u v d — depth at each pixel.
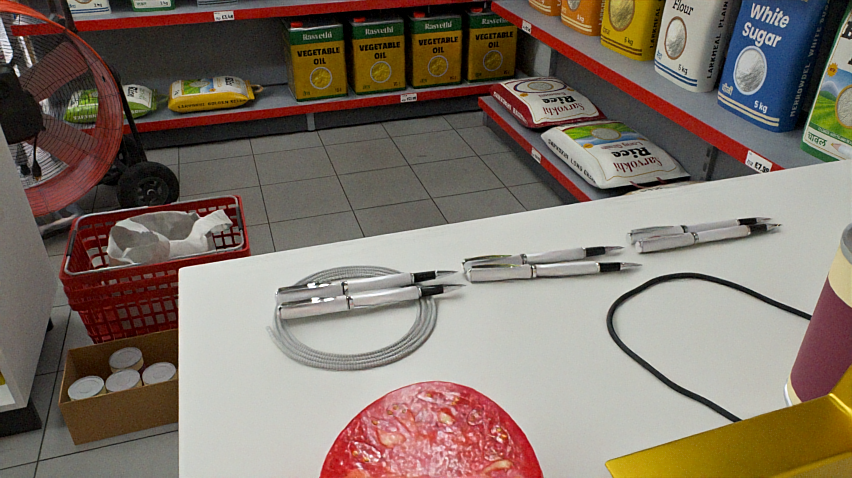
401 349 0.444
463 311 0.482
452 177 2.666
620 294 0.498
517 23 2.612
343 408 0.403
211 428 0.391
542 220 0.590
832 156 1.465
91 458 1.504
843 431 0.169
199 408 0.404
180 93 2.839
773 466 0.161
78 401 1.477
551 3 2.577
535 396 0.411
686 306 0.485
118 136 2.271
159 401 1.545
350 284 0.491
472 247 0.554
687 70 1.864
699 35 1.802
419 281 0.504
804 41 1.515
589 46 2.255
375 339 0.457
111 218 1.830
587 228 0.578
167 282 1.648
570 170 2.395
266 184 2.625
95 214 1.807
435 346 0.450
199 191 2.579
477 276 0.506
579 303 0.489
